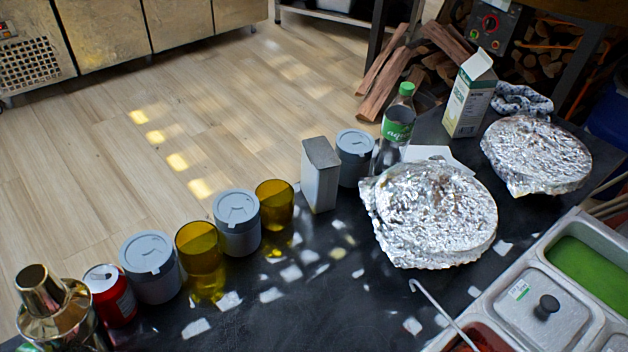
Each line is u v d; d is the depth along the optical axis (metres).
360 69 2.990
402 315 0.767
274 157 2.308
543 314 0.741
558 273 0.805
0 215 1.931
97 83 2.685
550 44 2.471
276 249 0.850
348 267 0.831
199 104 2.597
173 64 2.891
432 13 3.704
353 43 3.246
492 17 1.962
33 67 2.324
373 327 0.748
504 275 0.798
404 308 0.777
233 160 2.272
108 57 2.557
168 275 0.709
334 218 0.914
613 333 0.726
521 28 1.969
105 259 1.805
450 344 0.712
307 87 2.795
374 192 0.846
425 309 0.778
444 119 1.154
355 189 0.978
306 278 0.808
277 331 0.732
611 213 1.365
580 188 1.025
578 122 2.404
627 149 1.980
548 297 0.735
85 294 0.589
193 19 2.772
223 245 0.805
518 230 0.922
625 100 1.915
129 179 2.132
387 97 2.770
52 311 0.544
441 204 0.816
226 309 0.755
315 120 2.556
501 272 0.844
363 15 3.207
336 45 3.208
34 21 2.203
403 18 3.213
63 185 2.079
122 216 1.968
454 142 1.118
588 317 0.743
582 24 1.705
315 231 0.887
